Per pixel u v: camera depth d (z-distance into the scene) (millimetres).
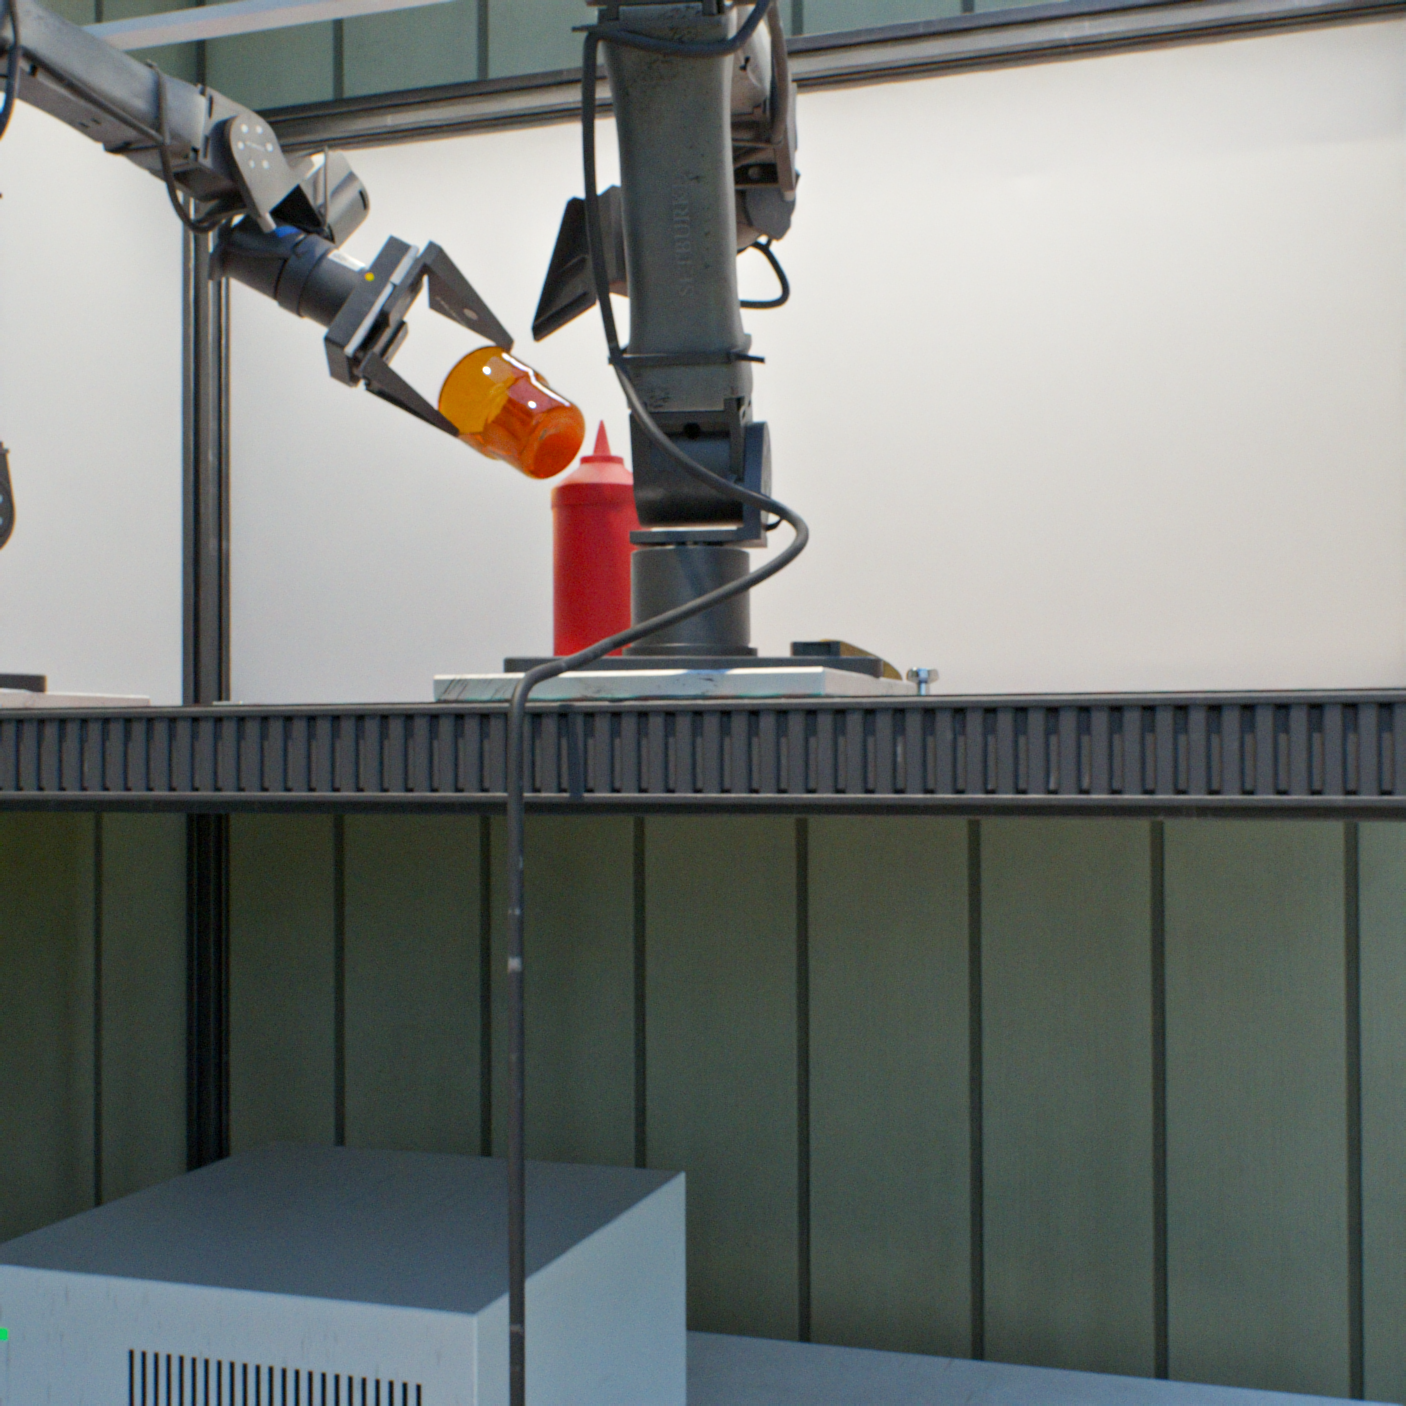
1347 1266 1863
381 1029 2198
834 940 2030
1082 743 694
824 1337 2027
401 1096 2188
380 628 1975
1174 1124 1917
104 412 1884
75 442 1839
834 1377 1666
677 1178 1475
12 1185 1947
